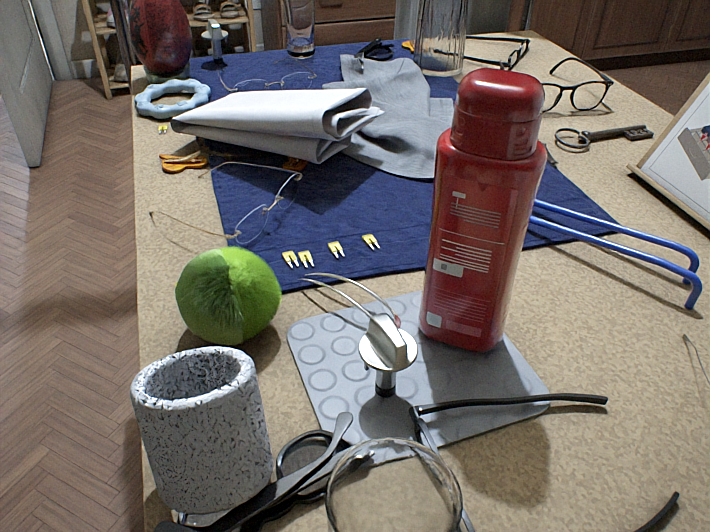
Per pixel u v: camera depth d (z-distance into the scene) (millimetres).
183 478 341
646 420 433
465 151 374
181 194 665
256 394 354
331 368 465
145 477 392
